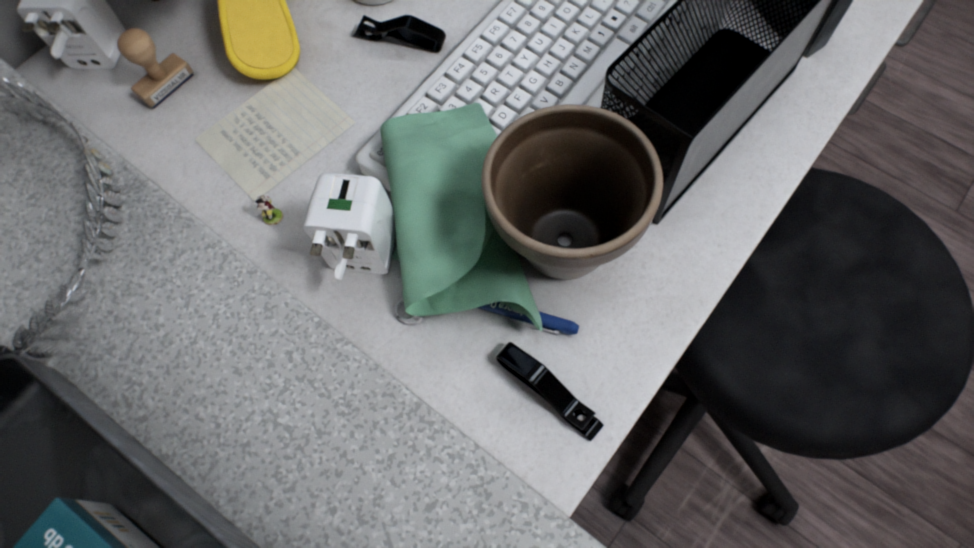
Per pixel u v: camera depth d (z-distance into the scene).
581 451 0.430
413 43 0.570
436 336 0.466
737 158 0.517
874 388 0.617
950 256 0.672
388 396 0.288
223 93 0.563
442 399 0.447
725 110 0.421
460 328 0.468
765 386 0.622
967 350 0.630
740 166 0.514
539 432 0.436
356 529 0.266
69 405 0.260
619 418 0.438
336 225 0.421
